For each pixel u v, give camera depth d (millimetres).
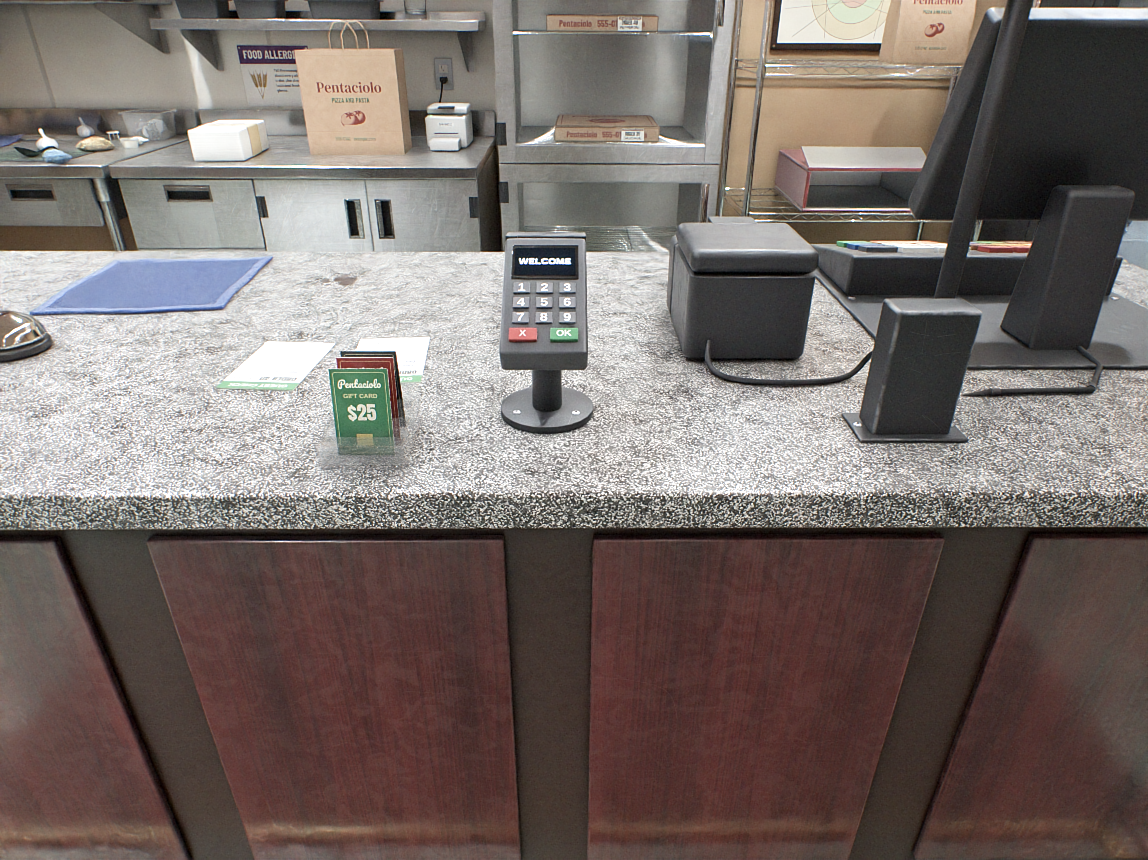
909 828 1118
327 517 674
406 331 1010
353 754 1005
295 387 852
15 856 1106
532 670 950
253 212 2530
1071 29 789
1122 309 1085
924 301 717
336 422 700
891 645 920
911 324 697
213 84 3012
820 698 963
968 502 674
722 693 957
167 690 959
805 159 2757
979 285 1130
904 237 3346
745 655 925
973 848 1124
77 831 1079
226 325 1026
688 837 1102
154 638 916
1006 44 764
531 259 738
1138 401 834
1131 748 1018
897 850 1144
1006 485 681
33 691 941
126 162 2481
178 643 920
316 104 2564
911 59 2699
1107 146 894
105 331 1004
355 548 838
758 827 1093
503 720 976
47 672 925
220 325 1026
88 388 849
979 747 1013
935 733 1016
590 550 858
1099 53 809
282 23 2641
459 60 2981
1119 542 846
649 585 869
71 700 949
